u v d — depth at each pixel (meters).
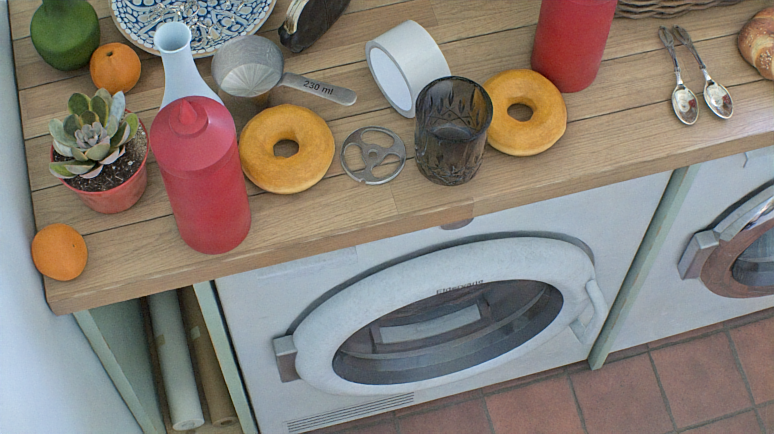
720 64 1.358
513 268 1.543
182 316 2.075
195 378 2.026
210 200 1.147
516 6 1.391
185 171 1.090
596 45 1.263
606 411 2.120
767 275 1.913
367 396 1.844
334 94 1.279
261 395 1.856
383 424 2.113
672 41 1.361
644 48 1.367
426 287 1.523
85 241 1.261
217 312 1.494
